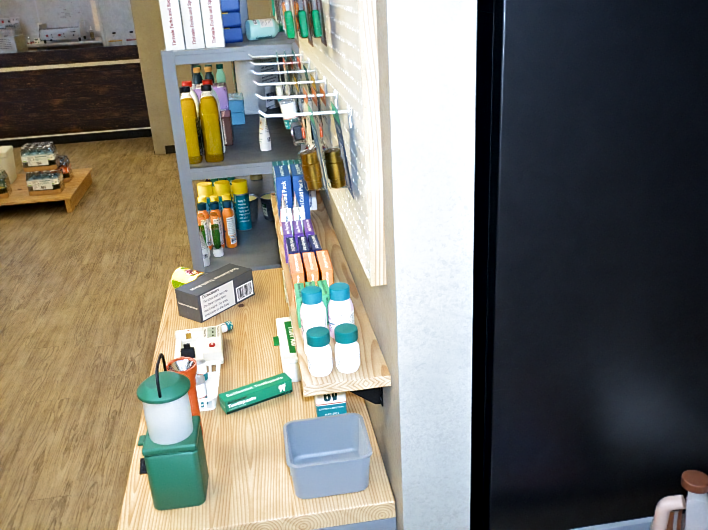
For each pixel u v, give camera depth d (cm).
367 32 101.5
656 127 109.5
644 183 112.8
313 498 133.5
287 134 262.9
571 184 110.9
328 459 143.2
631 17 102.5
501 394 123.8
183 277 218.0
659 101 108.0
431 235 106.2
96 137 876.9
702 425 133.3
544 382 124.2
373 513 132.0
